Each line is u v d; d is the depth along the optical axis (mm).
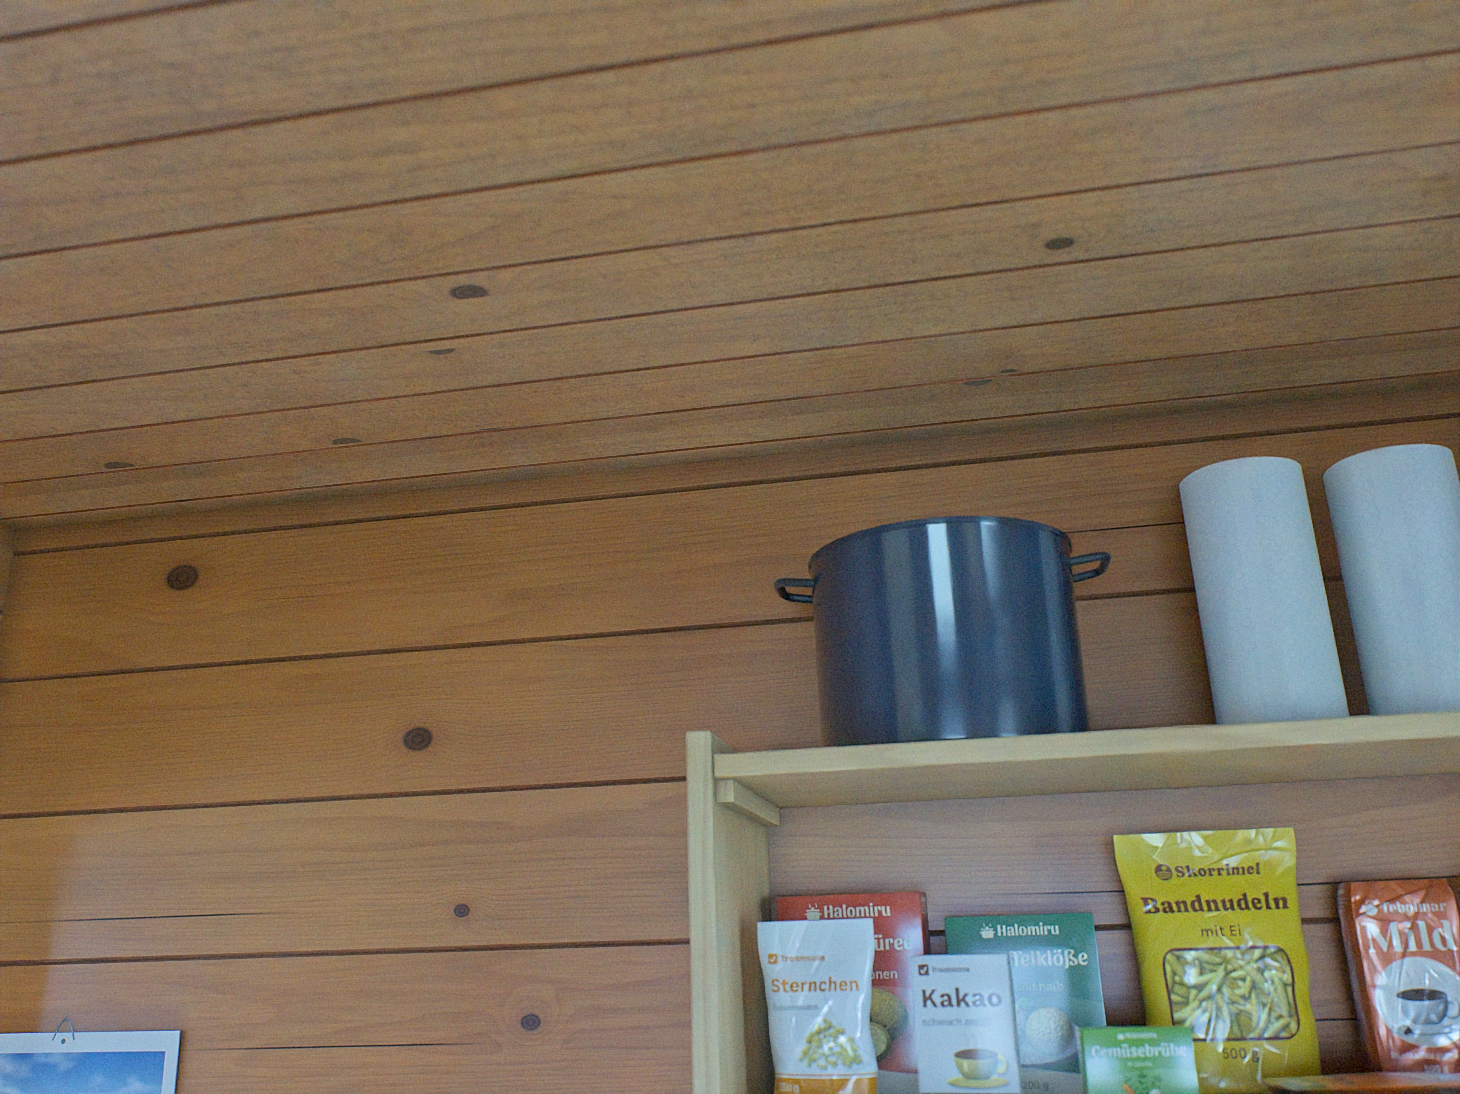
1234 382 1303
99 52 771
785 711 1358
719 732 1364
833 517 1417
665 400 1300
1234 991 1091
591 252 1015
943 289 1092
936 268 1057
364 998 1347
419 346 1164
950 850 1280
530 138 868
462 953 1342
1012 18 768
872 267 1052
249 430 1340
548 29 764
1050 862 1258
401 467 1459
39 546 1611
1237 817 1238
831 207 963
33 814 1495
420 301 1083
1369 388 1329
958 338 1185
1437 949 1070
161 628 1538
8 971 1435
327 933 1378
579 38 773
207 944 1400
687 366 1224
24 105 817
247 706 1483
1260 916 1111
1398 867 1197
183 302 1071
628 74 807
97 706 1521
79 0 728
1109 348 1216
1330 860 1210
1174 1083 971
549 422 1346
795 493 1435
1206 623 1132
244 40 765
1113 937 1225
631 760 1373
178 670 1516
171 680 1513
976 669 1047
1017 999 1135
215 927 1405
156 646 1532
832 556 1147
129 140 860
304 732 1458
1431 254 1062
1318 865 1211
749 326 1147
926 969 1034
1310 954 1188
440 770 1412
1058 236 1014
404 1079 1312
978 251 1033
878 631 1084
